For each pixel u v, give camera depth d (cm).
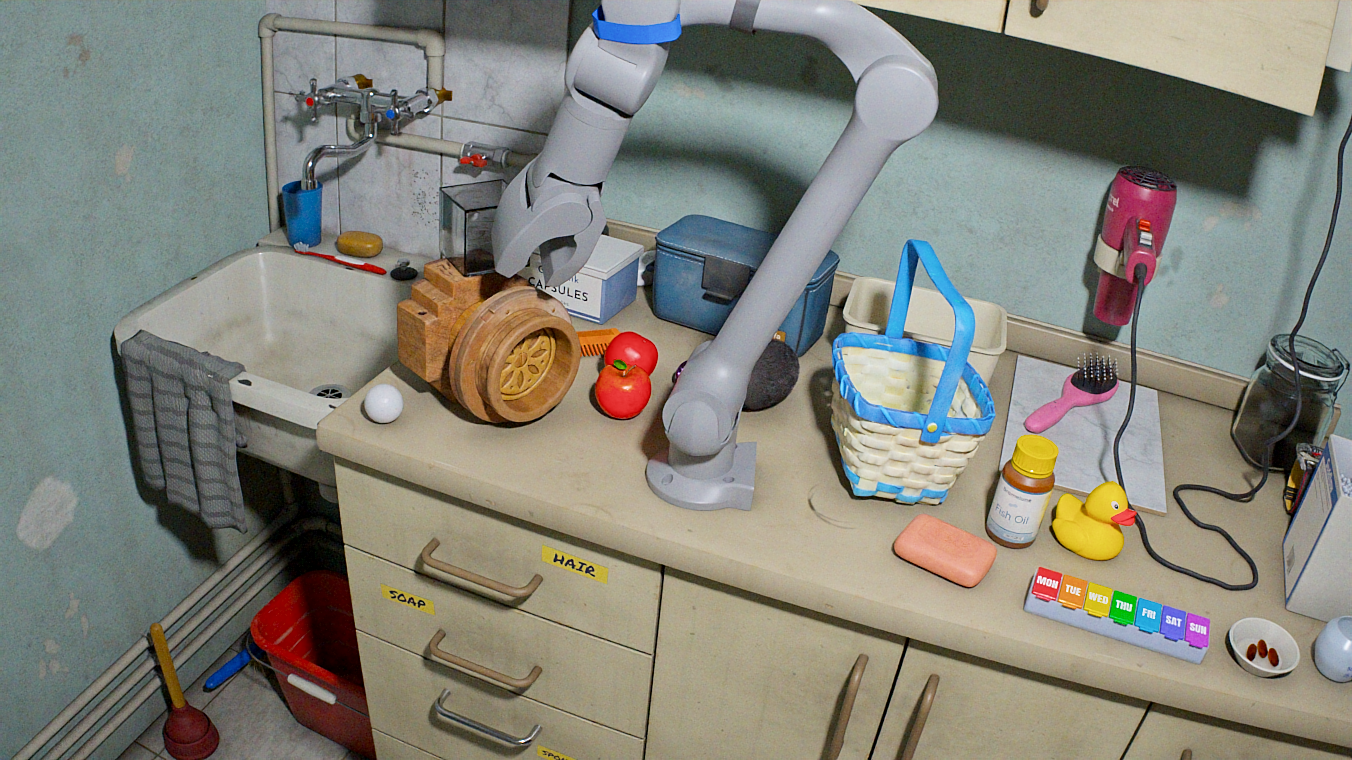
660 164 149.9
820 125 138.9
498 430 114.7
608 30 86.1
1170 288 130.7
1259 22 80.0
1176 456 121.7
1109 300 124.1
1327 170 115.3
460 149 156.9
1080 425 124.8
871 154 86.4
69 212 133.4
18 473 134.8
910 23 128.1
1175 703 89.0
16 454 133.8
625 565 107.5
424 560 113.2
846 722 101.8
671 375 128.1
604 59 87.9
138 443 146.6
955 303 97.0
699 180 148.9
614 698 117.7
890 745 106.2
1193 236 126.5
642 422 118.6
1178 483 116.5
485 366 107.8
